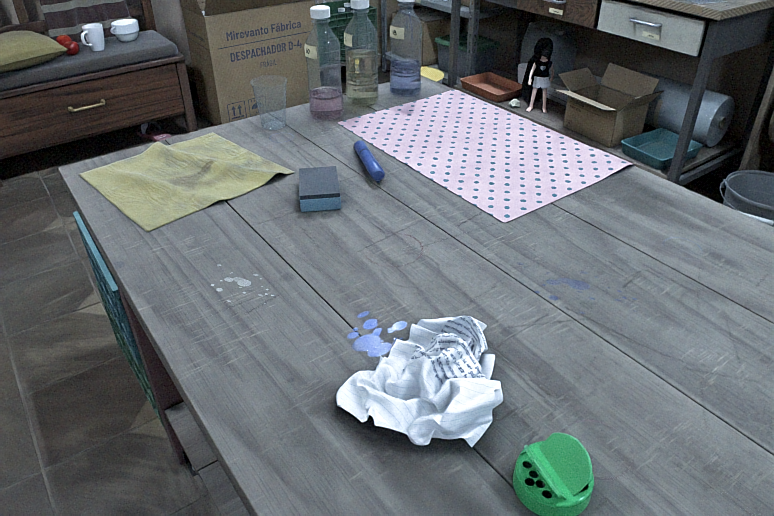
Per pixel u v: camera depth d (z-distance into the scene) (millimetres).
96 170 1007
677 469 526
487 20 3413
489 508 498
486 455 541
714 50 1900
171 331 681
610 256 796
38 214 2382
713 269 770
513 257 796
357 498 507
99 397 1592
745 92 2389
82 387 1621
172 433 1351
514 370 628
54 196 2502
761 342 658
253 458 540
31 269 2073
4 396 1592
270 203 917
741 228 851
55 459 1428
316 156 1050
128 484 1374
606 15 2125
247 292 739
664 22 1958
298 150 1071
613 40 2802
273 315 703
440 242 826
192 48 2976
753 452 538
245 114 3046
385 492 511
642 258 792
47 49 2460
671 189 946
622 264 781
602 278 757
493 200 917
